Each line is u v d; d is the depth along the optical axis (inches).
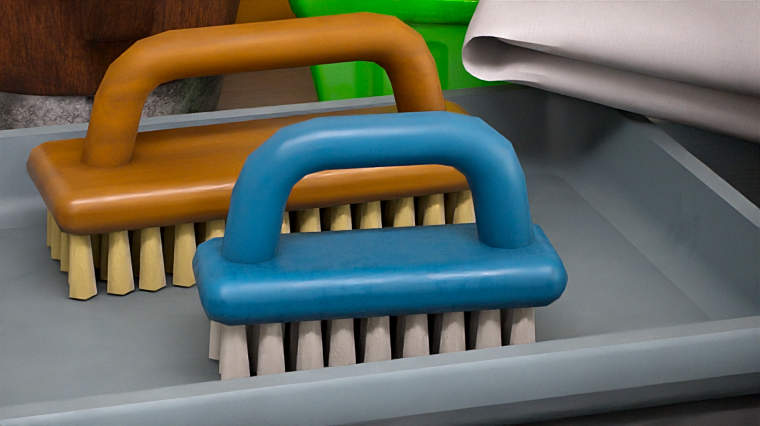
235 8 32.72
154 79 26.91
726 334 23.82
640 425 24.40
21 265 28.10
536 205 29.91
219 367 25.18
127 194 26.60
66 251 27.73
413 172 27.57
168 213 26.77
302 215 27.62
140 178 26.85
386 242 25.04
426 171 27.62
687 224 28.01
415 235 25.23
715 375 24.06
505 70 29.49
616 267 28.02
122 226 26.72
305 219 27.63
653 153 29.06
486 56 29.87
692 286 27.36
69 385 25.03
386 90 33.33
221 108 33.80
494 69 29.63
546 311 26.83
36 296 27.24
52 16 30.72
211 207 26.91
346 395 22.87
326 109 30.31
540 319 26.62
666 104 29.30
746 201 27.18
